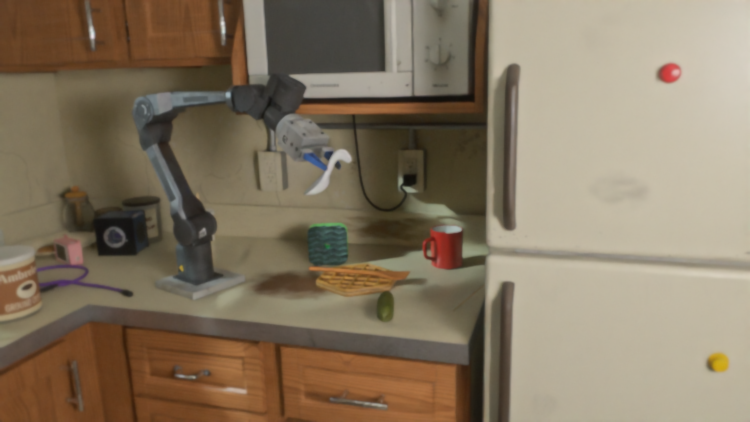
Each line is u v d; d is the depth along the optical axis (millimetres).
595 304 951
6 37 1588
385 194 1706
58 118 1978
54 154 1968
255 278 1469
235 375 1283
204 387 1315
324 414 1234
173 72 1819
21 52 1576
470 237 1638
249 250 1707
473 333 1140
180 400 1359
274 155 1731
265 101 1215
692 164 865
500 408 1004
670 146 868
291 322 1202
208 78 1789
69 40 1526
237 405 1296
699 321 911
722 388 923
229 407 1303
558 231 943
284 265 1563
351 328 1166
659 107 861
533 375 1009
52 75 1948
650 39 845
